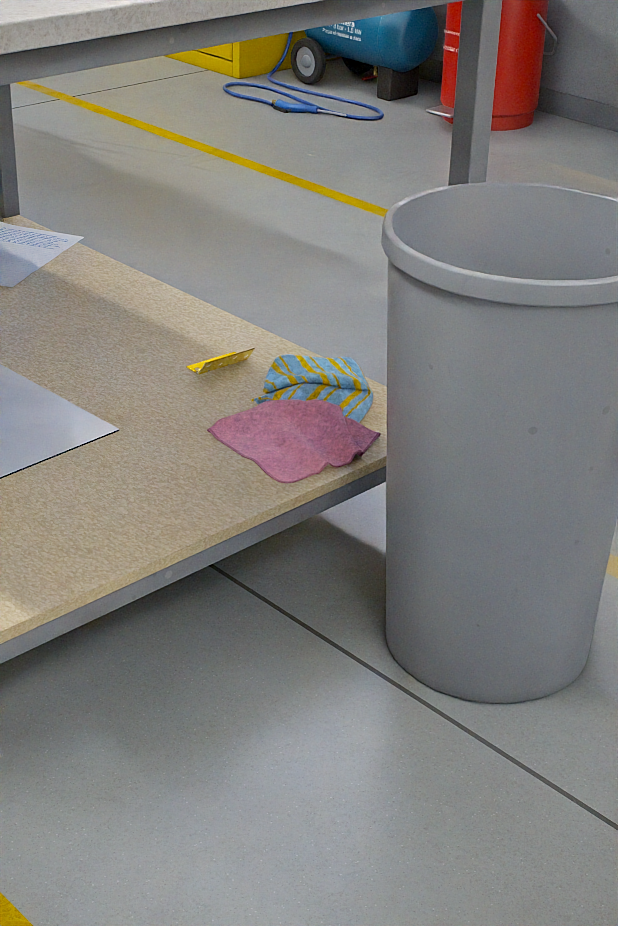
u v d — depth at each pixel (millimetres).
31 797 1729
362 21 4464
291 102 4527
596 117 4361
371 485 2135
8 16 1406
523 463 1705
